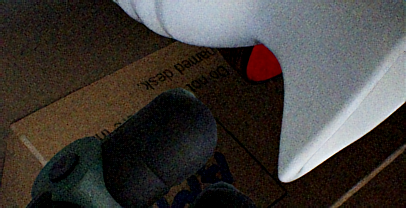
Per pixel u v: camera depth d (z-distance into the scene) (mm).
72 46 362
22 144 377
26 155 379
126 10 189
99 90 405
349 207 389
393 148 441
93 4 345
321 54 156
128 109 403
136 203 100
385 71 144
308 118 160
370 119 194
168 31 186
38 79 363
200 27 178
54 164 103
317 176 411
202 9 170
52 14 327
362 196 396
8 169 405
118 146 98
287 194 398
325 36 154
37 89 370
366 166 426
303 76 162
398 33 139
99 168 98
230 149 406
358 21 146
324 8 152
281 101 438
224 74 438
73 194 96
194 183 386
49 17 327
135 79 417
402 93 201
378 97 198
